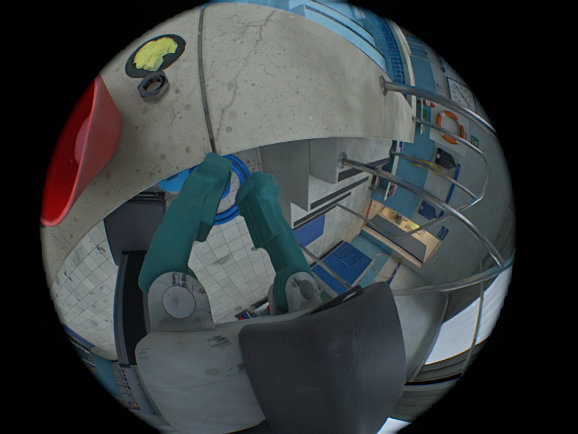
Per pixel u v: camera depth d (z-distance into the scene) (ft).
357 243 11.585
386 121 1.104
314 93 0.547
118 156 0.246
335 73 0.504
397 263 9.294
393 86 0.642
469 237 3.358
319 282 8.037
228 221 3.725
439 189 4.877
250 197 0.254
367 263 7.979
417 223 7.155
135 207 1.619
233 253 4.574
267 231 0.226
